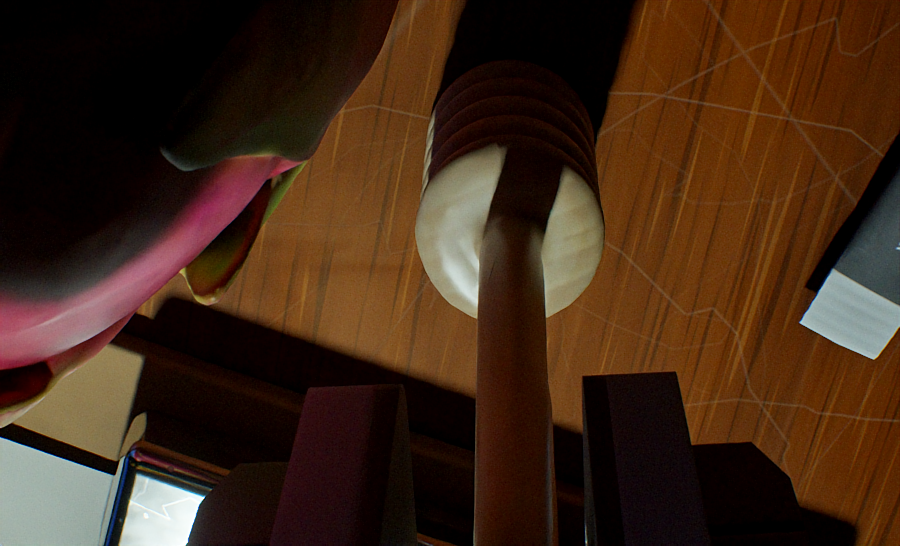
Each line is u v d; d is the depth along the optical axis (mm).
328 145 189
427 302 198
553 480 124
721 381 200
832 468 205
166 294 199
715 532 97
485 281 152
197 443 195
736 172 188
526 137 162
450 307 198
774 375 200
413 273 196
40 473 205
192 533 100
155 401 201
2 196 83
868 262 187
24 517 208
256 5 93
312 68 94
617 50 182
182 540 194
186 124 81
